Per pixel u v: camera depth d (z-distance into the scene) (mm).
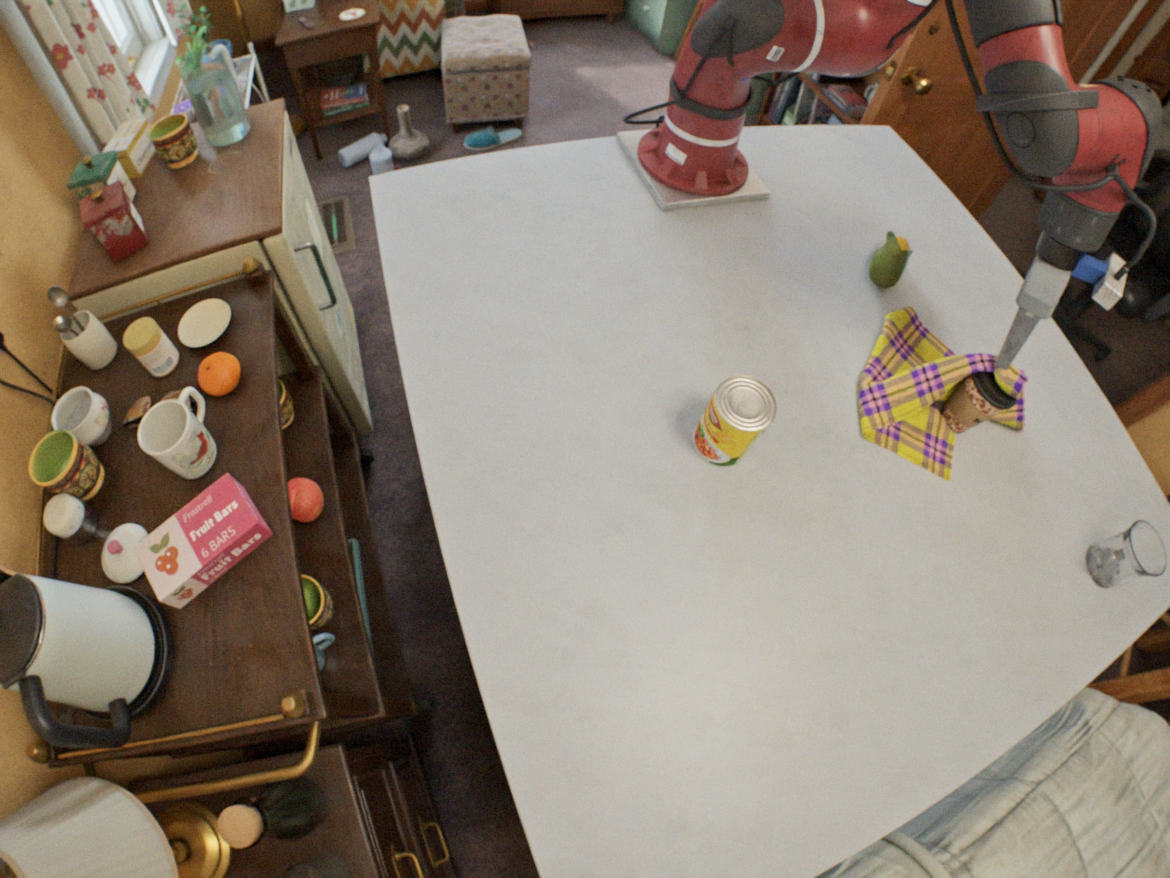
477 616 601
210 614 635
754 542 661
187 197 914
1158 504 720
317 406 1134
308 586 932
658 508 675
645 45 2897
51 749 496
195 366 808
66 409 702
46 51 752
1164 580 651
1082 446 765
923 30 1024
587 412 730
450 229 872
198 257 859
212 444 725
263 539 685
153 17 1382
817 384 777
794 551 658
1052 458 748
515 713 554
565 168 963
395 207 893
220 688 593
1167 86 1846
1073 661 591
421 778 1153
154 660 571
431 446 694
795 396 764
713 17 656
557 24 2969
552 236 876
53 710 542
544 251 859
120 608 549
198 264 873
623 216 910
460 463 686
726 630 609
